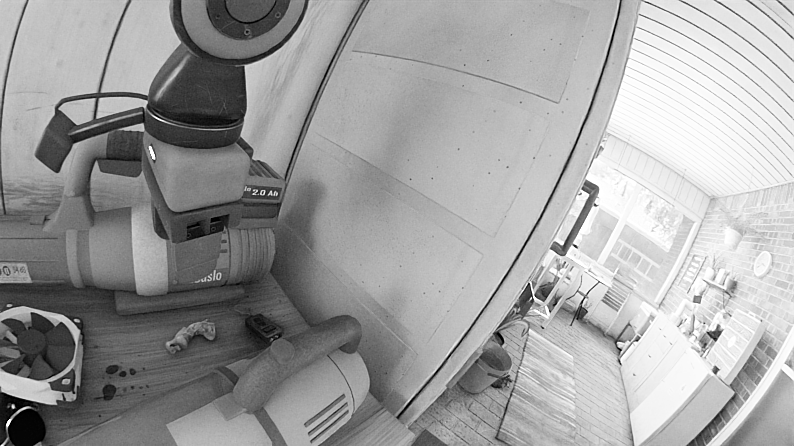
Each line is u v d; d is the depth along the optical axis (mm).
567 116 223
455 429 1044
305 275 438
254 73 345
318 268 417
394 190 339
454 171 291
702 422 609
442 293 294
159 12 183
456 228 291
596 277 2811
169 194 107
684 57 945
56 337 82
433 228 304
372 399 293
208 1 71
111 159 160
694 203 2353
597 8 189
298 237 452
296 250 454
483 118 273
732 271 1223
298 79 408
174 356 202
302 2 108
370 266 355
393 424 266
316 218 423
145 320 211
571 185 224
